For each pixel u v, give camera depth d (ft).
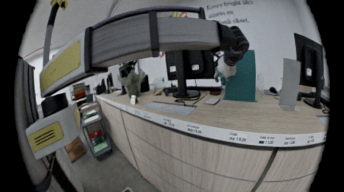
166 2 10.803
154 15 0.493
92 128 5.310
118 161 4.146
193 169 1.299
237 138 0.759
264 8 4.335
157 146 1.765
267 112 0.845
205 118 1.127
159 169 2.001
